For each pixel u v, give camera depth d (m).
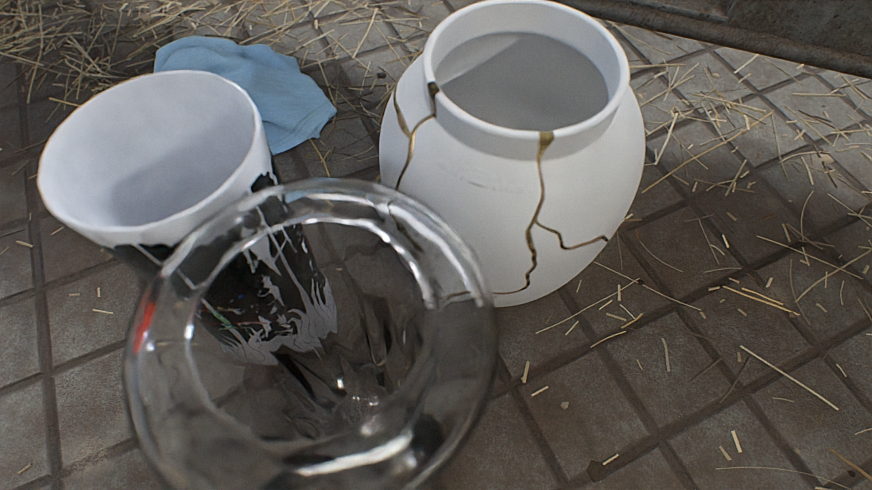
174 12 0.831
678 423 0.511
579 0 0.648
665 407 0.519
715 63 0.779
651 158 0.684
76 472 0.485
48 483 0.480
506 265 0.369
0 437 0.501
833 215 0.639
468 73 0.472
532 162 0.326
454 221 0.349
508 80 0.484
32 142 0.691
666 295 0.582
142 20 0.818
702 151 0.690
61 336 0.553
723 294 0.583
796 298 0.581
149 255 0.305
